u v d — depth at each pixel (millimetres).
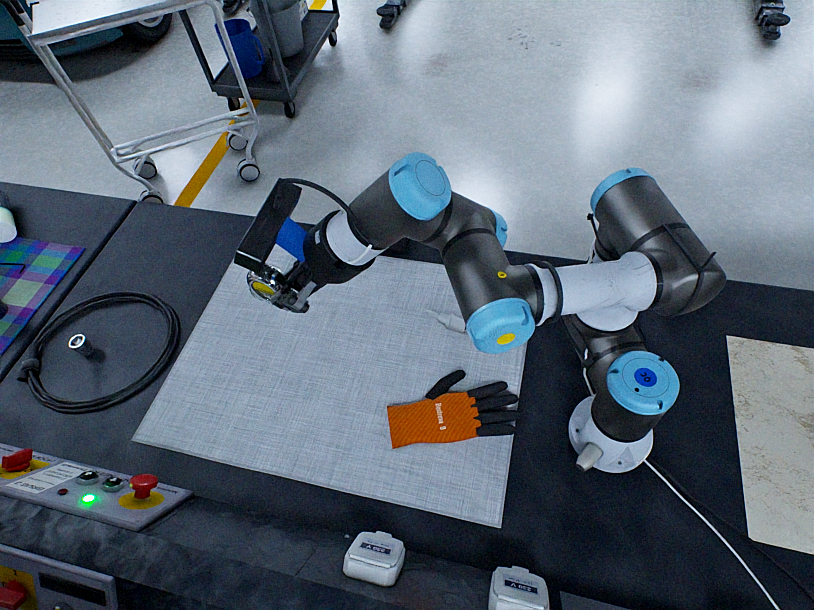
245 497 852
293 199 611
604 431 777
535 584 691
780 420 858
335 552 751
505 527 795
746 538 759
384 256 1125
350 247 548
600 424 775
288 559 718
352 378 961
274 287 679
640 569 750
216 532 759
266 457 886
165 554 711
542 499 815
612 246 614
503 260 509
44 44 2109
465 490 830
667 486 812
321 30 3306
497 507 812
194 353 1019
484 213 552
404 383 947
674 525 780
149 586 690
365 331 1018
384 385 947
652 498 804
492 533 792
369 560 693
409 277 1087
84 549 723
